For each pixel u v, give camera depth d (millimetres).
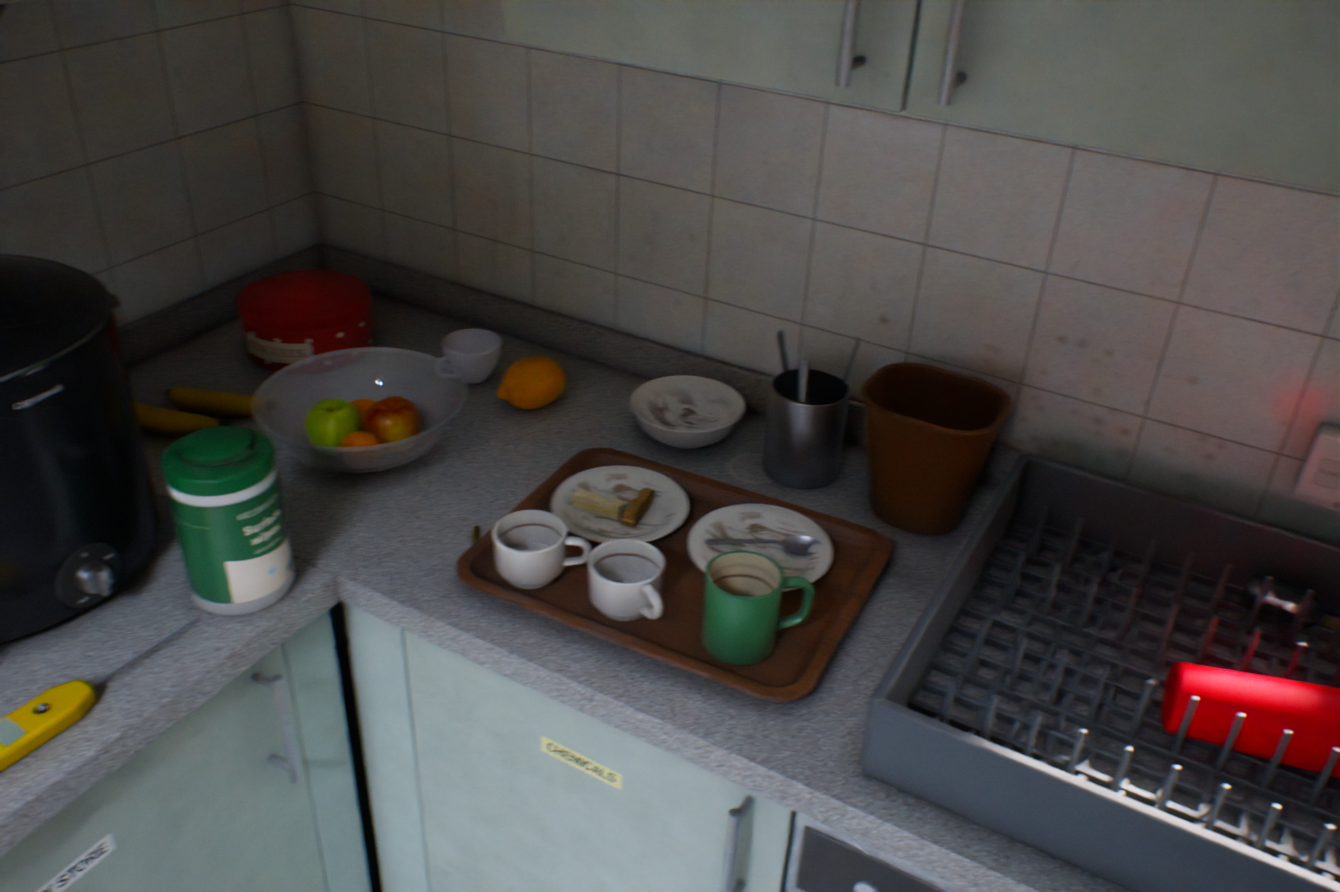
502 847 1435
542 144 1656
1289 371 1278
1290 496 1338
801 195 1485
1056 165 1307
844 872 1102
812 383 1521
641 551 1279
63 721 1085
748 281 1583
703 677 1188
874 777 1075
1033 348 1417
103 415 1177
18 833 1022
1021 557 1258
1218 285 1276
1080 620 1256
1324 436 1257
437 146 1758
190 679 1157
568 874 1386
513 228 1753
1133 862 958
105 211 1607
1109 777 1077
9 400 1072
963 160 1358
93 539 1200
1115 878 975
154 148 1645
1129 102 943
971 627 1253
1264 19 870
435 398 1660
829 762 1095
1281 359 1276
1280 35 869
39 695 1104
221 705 1242
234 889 1355
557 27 1186
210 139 1724
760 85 1100
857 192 1444
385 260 1925
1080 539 1407
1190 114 924
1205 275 1278
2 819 1004
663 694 1164
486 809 1415
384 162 1828
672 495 1440
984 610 1298
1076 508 1393
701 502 1452
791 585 1189
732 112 1482
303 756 1401
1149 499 1341
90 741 1082
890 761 1048
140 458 1265
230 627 1225
